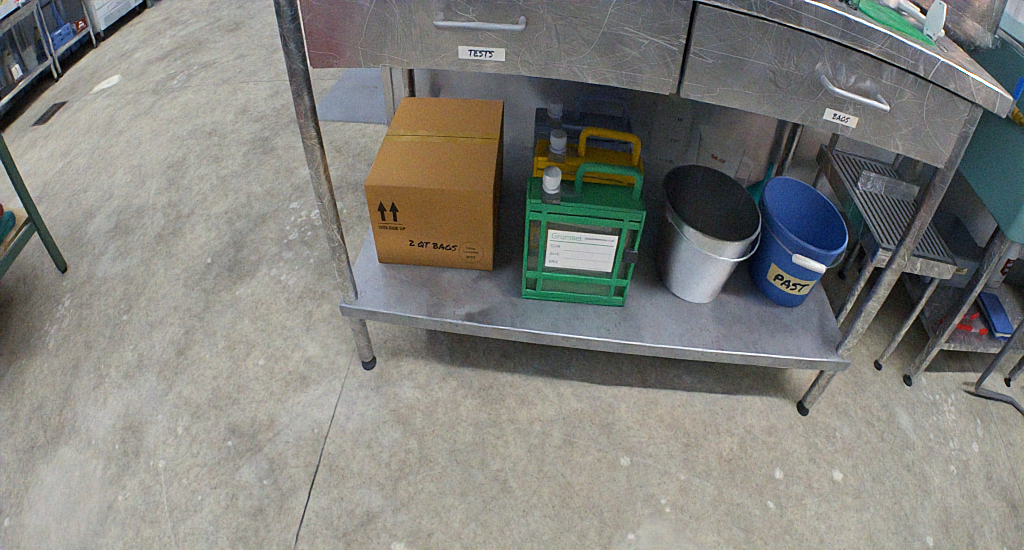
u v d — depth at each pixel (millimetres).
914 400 1110
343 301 1021
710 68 585
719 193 1079
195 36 2923
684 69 601
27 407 948
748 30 542
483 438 1067
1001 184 763
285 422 1057
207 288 1319
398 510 946
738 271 1125
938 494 906
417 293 1045
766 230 1000
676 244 982
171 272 1356
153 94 2296
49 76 2924
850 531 886
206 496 909
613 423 1100
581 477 1012
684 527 932
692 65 587
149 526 834
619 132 931
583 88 1341
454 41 611
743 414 1111
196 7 3497
